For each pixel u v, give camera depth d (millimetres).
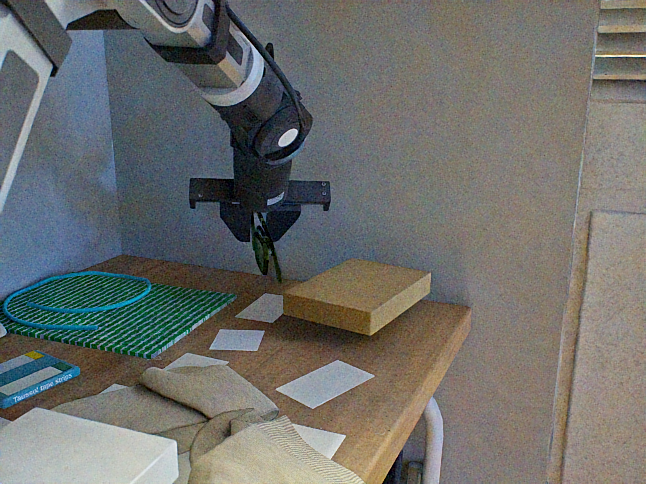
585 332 830
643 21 722
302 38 773
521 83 685
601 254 799
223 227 887
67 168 858
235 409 521
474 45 695
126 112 906
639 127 746
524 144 699
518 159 706
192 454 475
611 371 832
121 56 886
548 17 659
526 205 714
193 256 920
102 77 897
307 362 625
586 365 840
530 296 737
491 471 812
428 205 760
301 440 481
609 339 823
